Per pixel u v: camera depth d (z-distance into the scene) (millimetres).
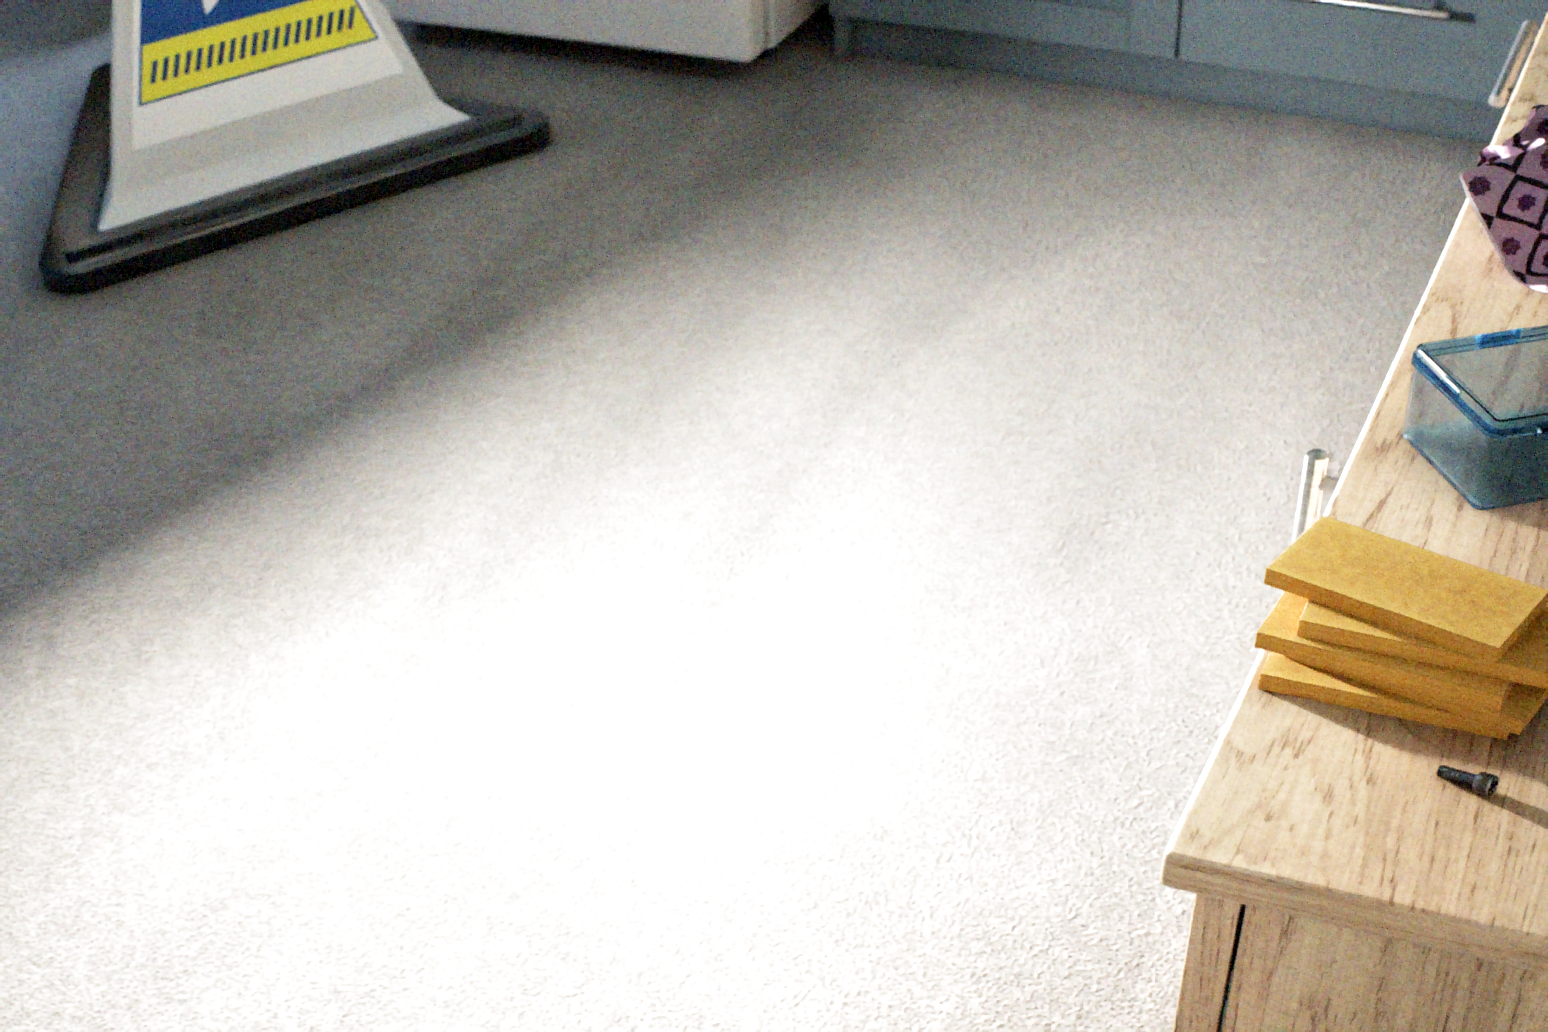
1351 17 2460
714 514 1959
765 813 1644
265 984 1514
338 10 2417
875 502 1968
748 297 2273
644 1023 1478
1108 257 2324
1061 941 1529
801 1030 1469
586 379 2150
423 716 1745
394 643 1821
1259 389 2105
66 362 2207
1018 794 1653
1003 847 1607
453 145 2513
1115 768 1674
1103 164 2504
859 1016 1478
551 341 2211
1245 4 2498
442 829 1638
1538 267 1230
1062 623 1820
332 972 1522
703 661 1792
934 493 1977
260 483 2019
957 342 2189
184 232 2359
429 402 2124
